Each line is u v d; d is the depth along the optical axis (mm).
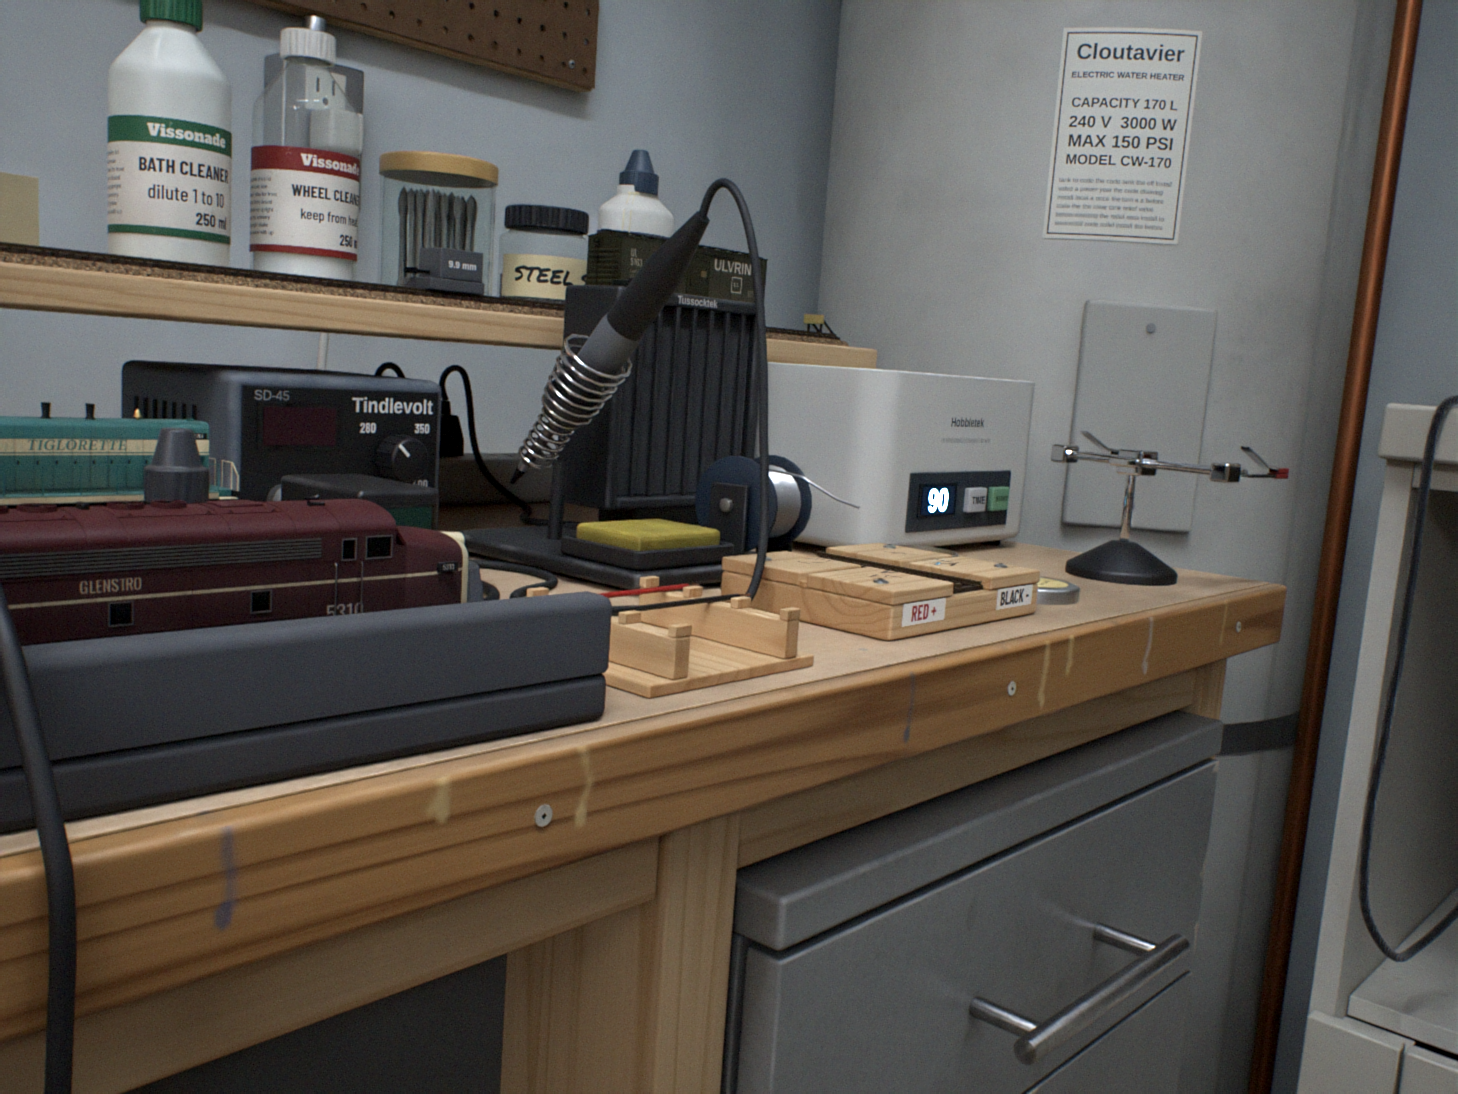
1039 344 1109
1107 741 738
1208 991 1210
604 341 666
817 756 471
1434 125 1406
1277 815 1236
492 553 691
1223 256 1086
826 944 511
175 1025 336
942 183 1142
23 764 271
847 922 530
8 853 276
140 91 659
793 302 1507
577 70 1195
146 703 301
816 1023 514
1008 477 894
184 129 667
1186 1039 1207
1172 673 708
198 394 651
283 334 1041
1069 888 672
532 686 385
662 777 409
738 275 913
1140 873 741
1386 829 986
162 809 306
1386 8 1130
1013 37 1093
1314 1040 945
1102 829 692
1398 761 983
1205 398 1088
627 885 457
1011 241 1110
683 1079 488
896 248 1183
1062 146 1084
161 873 290
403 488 566
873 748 497
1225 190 1077
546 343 770
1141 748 729
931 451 820
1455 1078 884
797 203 1486
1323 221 1119
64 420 481
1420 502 863
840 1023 527
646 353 757
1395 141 1089
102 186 923
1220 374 1102
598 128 1252
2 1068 305
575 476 760
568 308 755
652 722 409
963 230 1132
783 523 727
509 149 1178
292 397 652
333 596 359
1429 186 1413
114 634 317
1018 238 1107
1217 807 1175
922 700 519
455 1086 634
